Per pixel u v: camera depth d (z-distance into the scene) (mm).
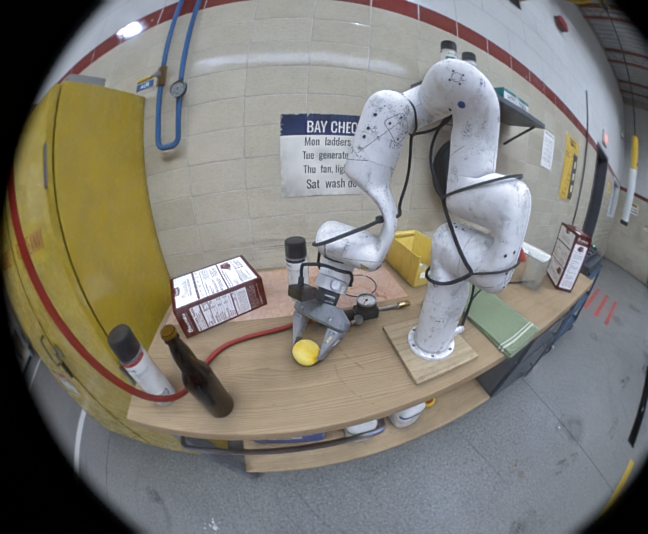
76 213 193
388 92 275
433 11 529
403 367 462
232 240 751
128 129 352
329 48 550
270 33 458
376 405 373
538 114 922
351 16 496
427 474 704
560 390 972
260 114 597
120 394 315
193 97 478
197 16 301
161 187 566
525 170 1072
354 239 407
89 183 230
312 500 568
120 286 376
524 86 808
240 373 407
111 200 338
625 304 1649
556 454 534
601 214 2180
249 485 570
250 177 681
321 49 545
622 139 1888
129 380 307
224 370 404
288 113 627
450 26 579
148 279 540
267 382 400
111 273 340
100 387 272
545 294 708
